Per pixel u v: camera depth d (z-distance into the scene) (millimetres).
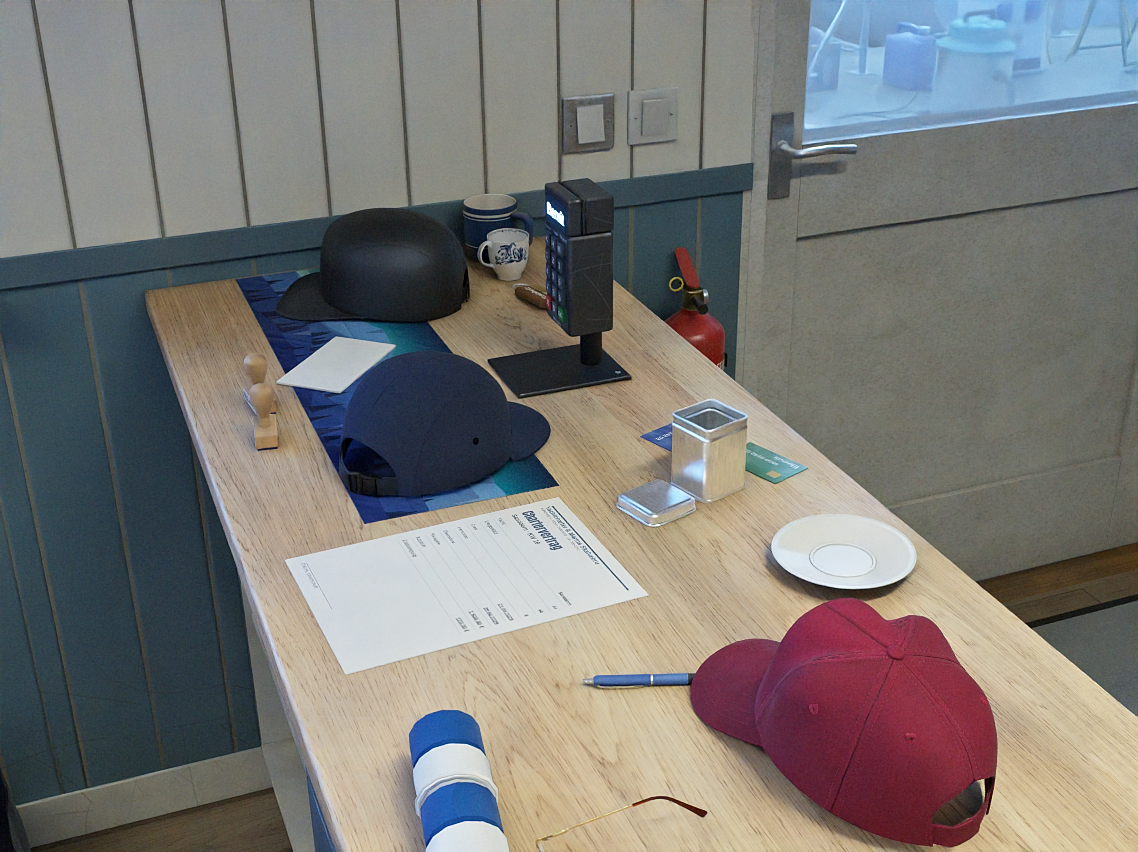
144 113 2021
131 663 2370
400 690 1246
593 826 1092
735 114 2356
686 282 2355
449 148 2203
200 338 1952
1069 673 1256
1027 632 1312
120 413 2187
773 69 2435
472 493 1555
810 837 1078
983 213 2738
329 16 2057
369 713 1218
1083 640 2922
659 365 1853
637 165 2330
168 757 2470
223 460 1633
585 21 2198
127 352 2152
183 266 2129
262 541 1473
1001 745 1171
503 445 1585
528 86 2208
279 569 1424
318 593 1383
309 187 2149
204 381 1827
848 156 2560
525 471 1599
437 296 1991
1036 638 1303
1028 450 3037
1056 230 2819
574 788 1131
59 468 2189
